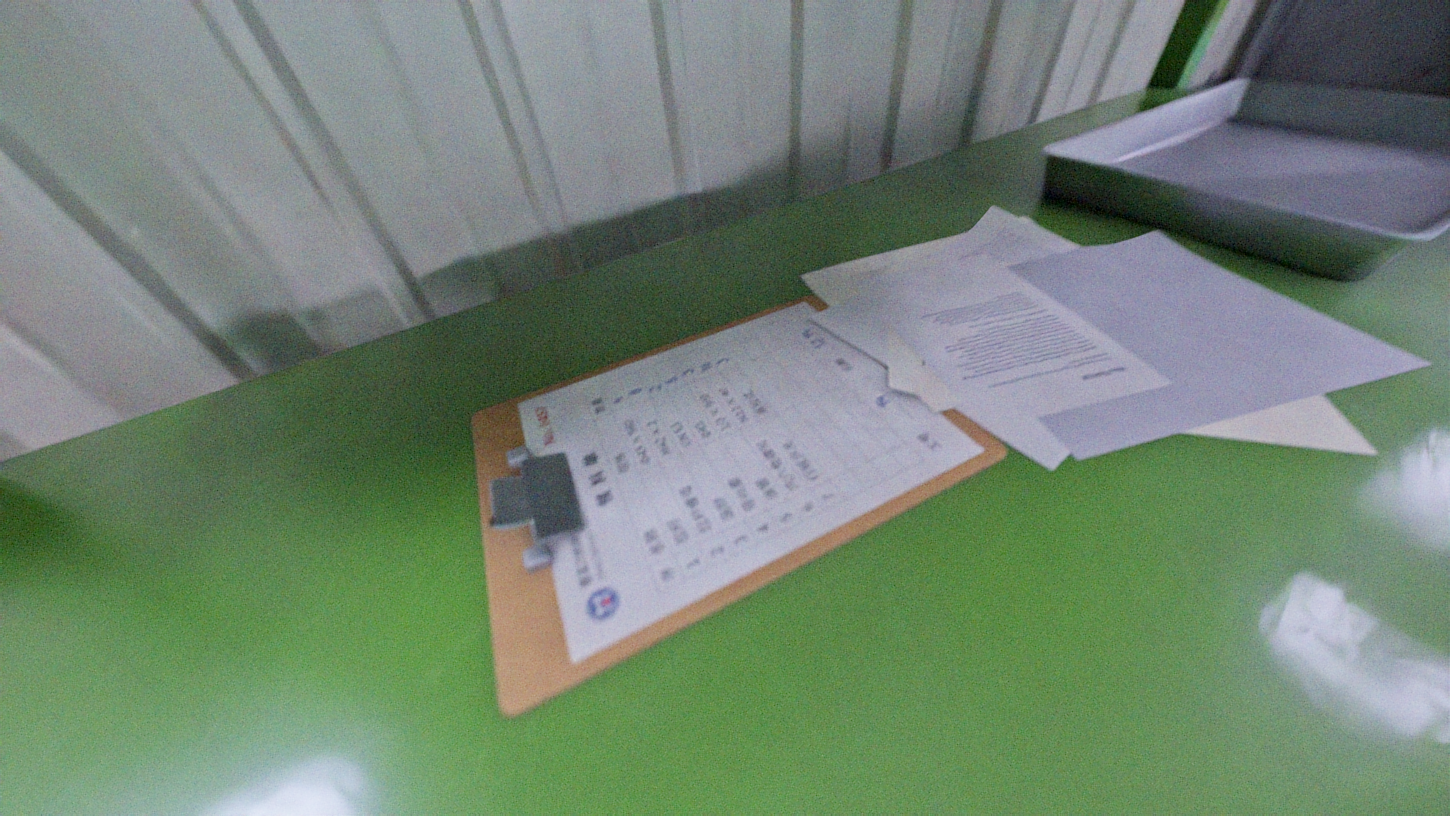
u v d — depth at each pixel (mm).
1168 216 483
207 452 370
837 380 362
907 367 364
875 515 275
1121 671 211
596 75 617
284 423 387
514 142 609
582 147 660
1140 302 401
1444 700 194
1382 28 1192
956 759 194
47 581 295
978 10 858
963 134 1008
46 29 403
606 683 225
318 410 396
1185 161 614
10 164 423
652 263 538
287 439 373
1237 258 442
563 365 412
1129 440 301
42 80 416
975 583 245
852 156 901
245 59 456
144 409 581
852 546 266
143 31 428
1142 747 191
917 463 299
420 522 303
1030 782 186
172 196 493
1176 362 347
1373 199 499
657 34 624
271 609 268
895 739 200
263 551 297
